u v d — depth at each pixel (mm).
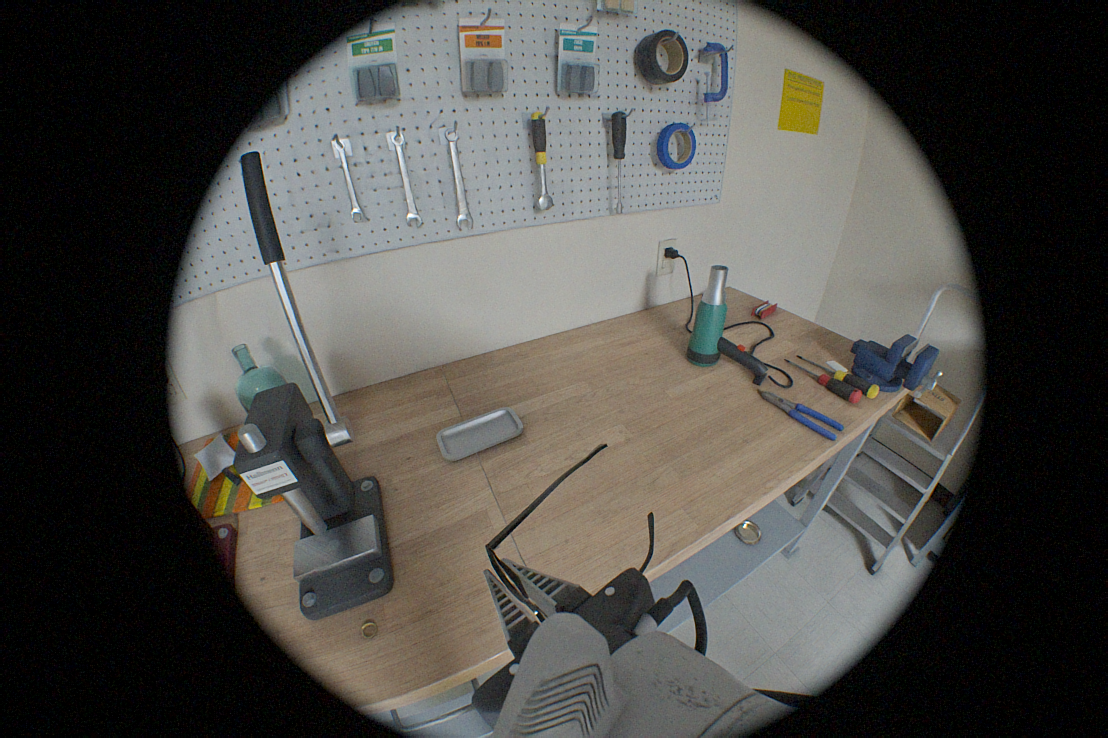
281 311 687
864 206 1437
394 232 710
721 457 637
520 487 596
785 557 1321
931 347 704
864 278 1541
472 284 868
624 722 113
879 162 1307
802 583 1227
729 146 1024
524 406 773
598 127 799
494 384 844
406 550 500
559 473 619
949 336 1263
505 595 238
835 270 1657
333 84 528
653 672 128
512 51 637
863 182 1403
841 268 1627
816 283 1665
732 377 842
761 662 1017
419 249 770
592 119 783
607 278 1054
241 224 562
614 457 646
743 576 1092
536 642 116
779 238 1354
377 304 782
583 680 108
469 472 625
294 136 540
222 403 701
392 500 575
